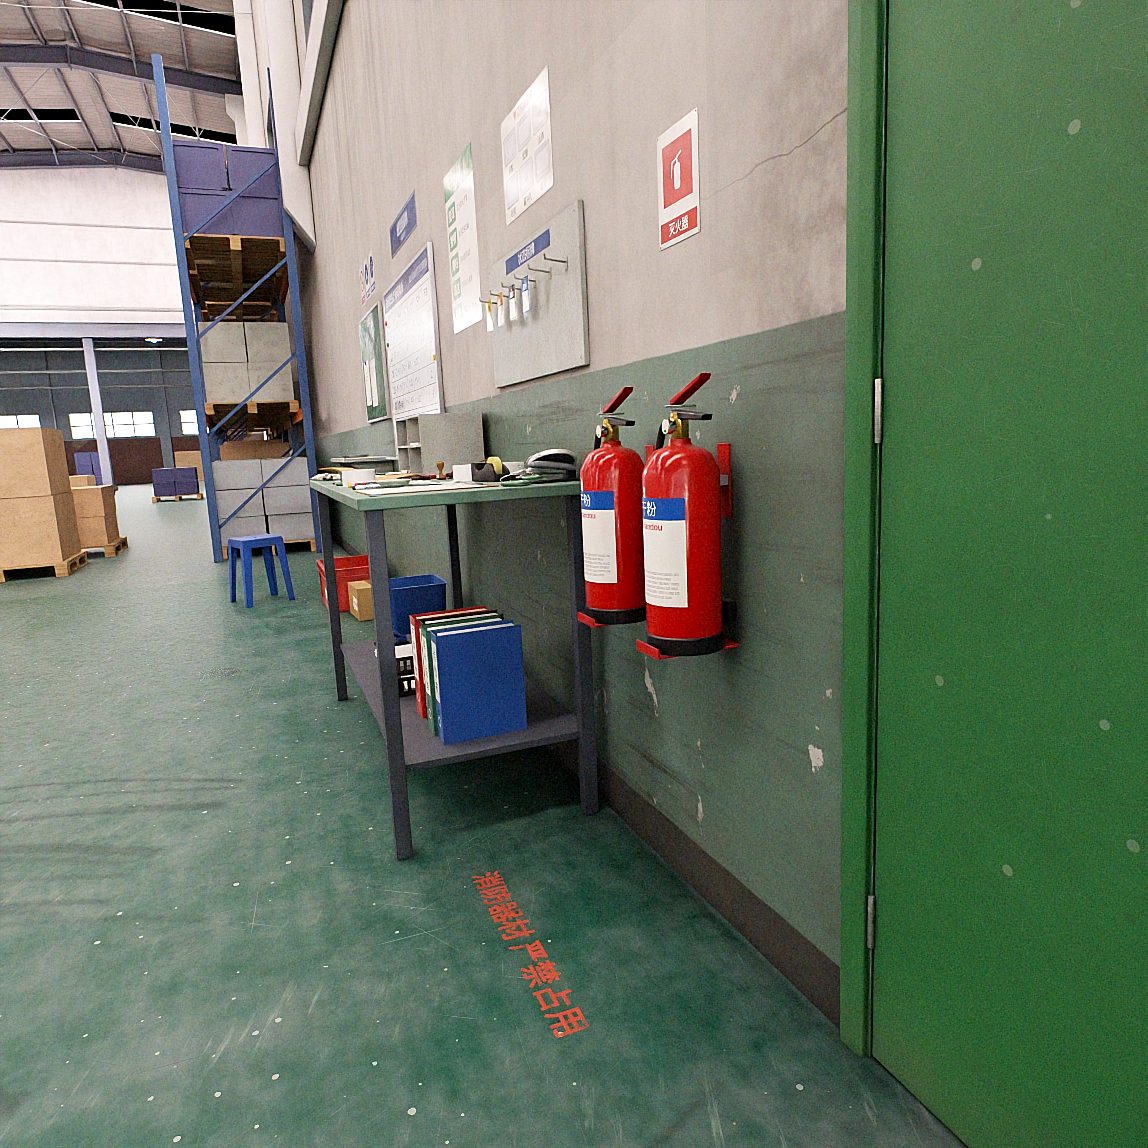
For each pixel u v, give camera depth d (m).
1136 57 0.774
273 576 5.840
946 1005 1.137
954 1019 1.126
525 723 2.200
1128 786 0.858
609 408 1.715
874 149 1.078
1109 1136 0.923
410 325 3.948
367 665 2.936
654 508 1.443
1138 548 0.822
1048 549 0.915
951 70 0.966
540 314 2.287
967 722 1.049
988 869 1.043
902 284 1.072
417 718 2.336
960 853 1.084
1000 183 0.922
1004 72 0.903
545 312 2.249
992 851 1.034
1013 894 1.011
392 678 1.934
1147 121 0.771
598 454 1.705
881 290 1.106
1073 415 0.871
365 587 4.827
